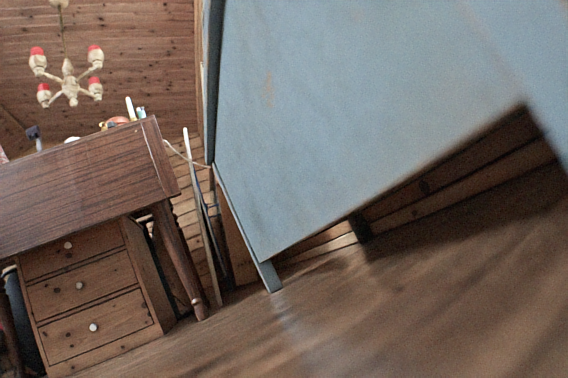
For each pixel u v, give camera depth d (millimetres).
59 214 897
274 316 482
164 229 1048
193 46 2551
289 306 513
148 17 2161
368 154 257
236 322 602
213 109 715
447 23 156
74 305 931
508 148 541
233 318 687
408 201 842
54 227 877
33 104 2680
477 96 155
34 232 850
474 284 207
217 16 470
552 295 133
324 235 1432
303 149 364
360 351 197
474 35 145
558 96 113
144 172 1038
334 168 314
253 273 2104
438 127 185
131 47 2385
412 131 205
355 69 237
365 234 1012
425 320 194
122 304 983
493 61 141
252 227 787
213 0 438
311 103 313
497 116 150
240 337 430
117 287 1001
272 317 481
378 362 168
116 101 2979
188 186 3639
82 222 911
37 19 1882
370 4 200
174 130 3763
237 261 2109
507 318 139
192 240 3391
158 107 3246
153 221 1845
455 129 174
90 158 1001
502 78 140
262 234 710
